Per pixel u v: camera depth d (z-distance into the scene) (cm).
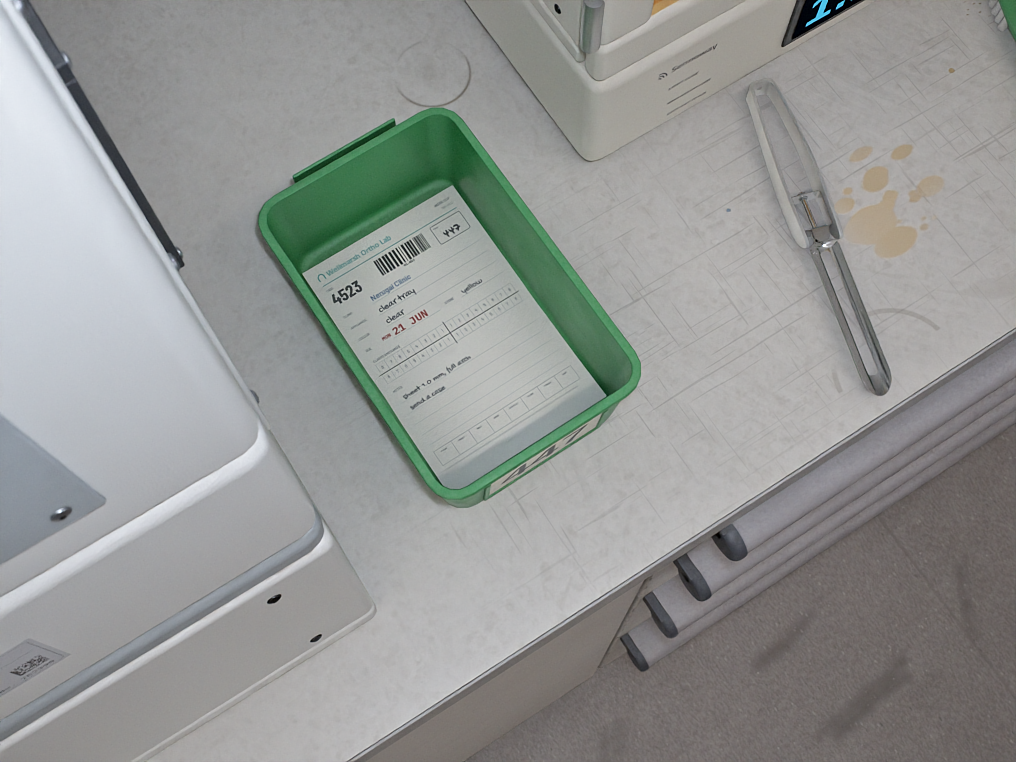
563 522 63.6
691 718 147.6
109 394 25.9
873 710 147.8
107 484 29.6
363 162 64.5
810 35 70.4
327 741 60.2
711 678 149.1
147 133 71.0
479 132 71.0
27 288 21.1
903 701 148.1
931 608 151.7
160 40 73.0
